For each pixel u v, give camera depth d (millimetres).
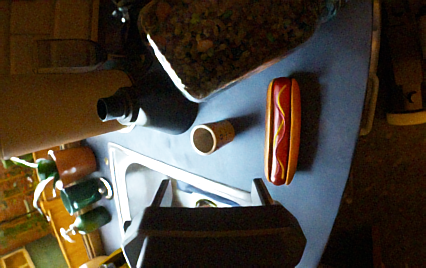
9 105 240
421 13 359
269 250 107
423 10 349
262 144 324
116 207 618
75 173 564
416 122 696
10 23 315
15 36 333
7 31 315
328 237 293
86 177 719
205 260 101
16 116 249
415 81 674
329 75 253
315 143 281
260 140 324
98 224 631
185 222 124
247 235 118
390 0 637
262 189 181
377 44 389
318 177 287
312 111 275
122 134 515
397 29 668
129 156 523
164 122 351
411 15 626
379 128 944
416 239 892
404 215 924
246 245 111
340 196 274
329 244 1194
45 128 296
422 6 359
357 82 237
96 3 475
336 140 265
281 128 271
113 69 475
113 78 414
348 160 261
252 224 123
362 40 222
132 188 588
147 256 102
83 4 447
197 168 403
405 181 904
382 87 899
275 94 268
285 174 288
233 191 365
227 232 118
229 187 369
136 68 440
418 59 649
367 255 1067
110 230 704
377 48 393
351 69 237
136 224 124
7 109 237
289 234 120
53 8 389
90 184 639
